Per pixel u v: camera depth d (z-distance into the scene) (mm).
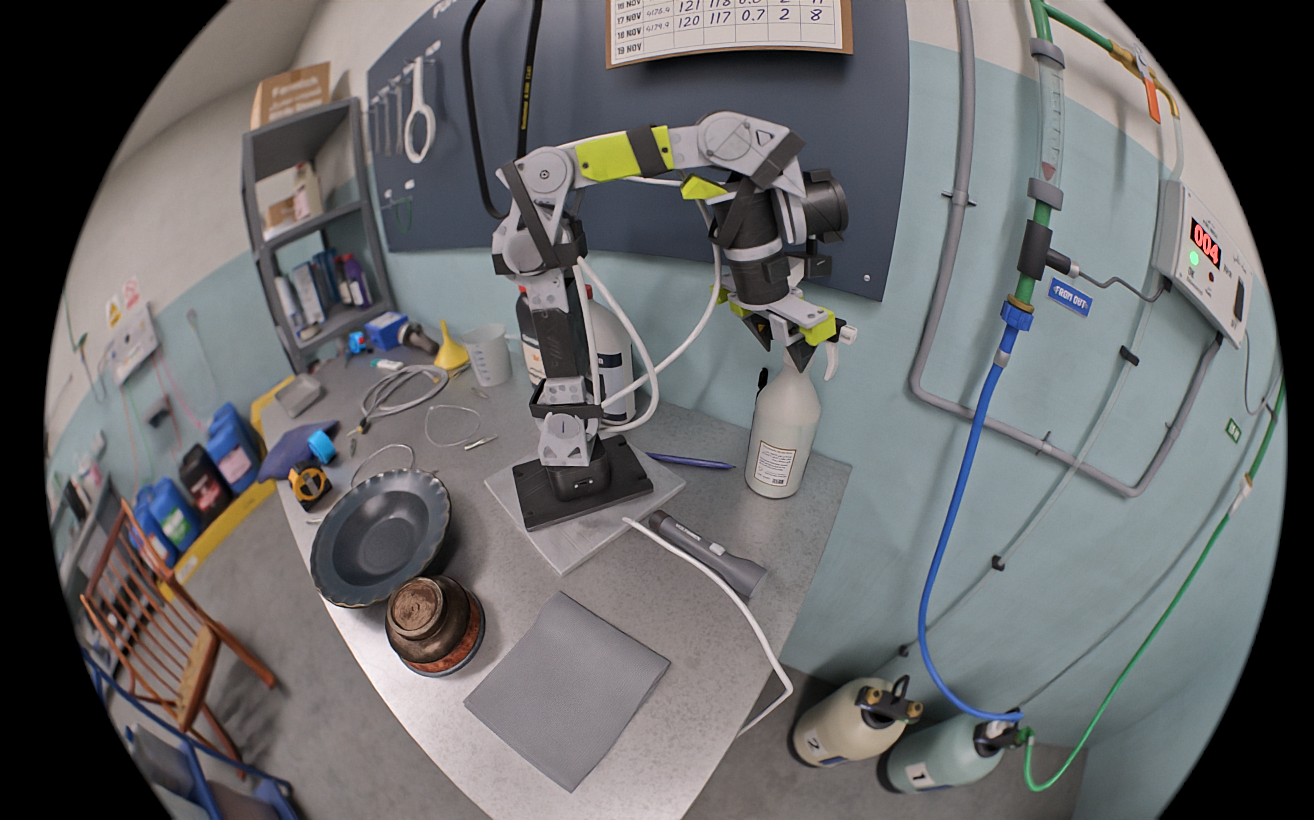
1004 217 272
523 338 664
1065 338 290
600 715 308
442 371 834
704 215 346
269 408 780
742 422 668
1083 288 243
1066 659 465
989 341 364
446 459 602
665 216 498
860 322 459
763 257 320
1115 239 176
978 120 220
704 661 360
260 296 1586
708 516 512
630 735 299
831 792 750
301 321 1142
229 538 1307
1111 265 198
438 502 472
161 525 805
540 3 288
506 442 635
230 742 450
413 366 856
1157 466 222
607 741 290
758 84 319
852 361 497
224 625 890
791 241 309
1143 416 234
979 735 464
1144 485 248
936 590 617
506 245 301
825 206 283
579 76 403
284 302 1195
